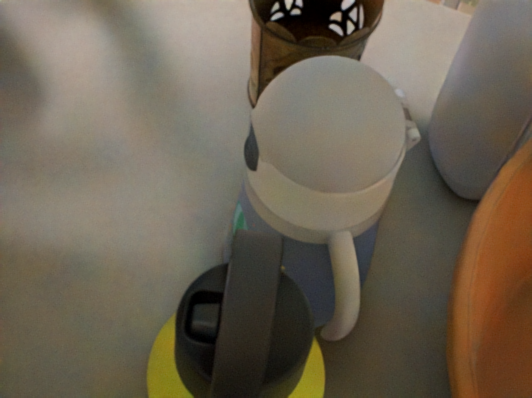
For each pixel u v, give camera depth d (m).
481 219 0.381
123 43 0.551
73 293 0.463
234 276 0.260
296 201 0.349
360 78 0.339
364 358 0.460
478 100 0.449
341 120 0.328
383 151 0.334
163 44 0.553
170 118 0.525
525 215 0.436
